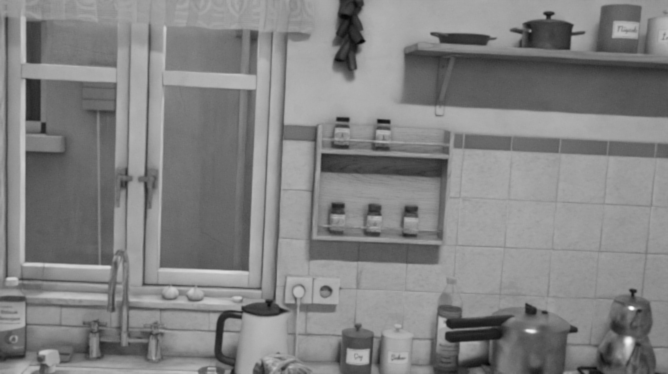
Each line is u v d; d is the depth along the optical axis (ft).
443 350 7.350
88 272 7.807
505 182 7.572
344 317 7.677
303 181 7.486
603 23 7.020
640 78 7.511
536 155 7.550
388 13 7.331
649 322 7.120
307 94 7.396
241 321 6.949
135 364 7.322
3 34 7.405
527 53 6.711
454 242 7.627
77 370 7.127
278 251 7.564
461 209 7.587
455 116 7.482
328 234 7.365
